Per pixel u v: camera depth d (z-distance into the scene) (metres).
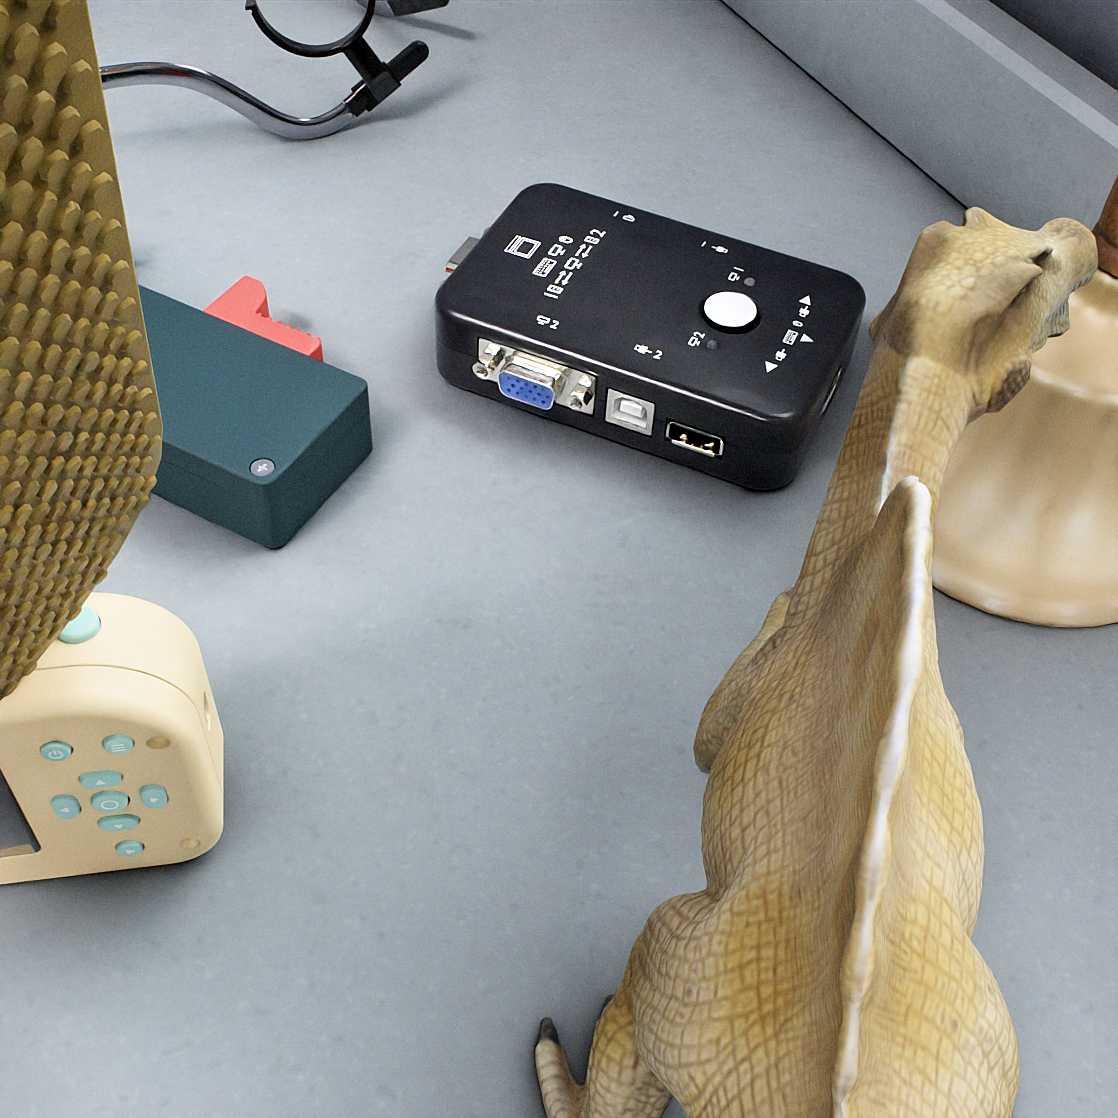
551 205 0.355
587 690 0.286
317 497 0.313
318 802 0.267
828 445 0.337
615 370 0.316
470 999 0.242
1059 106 0.356
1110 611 0.300
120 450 0.179
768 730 0.174
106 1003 0.239
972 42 0.376
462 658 0.290
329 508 0.317
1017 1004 0.245
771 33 0.457
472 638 0.294
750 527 0.318
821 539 0.206
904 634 0.133
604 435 0.332
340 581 0.303
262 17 0.390
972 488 0.301
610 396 0.322
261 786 0.268
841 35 0.425
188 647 0.236
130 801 0.236
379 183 0.402
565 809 0.268
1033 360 0.280
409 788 0.269
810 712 0.169
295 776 0.270
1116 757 0.280
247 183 0.399
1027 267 0.201
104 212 0.131
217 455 0.295
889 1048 0.142
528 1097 0.231
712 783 0.184
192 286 0.368
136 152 0.408
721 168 0.413
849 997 0.129
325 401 0.308
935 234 0.209
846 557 0.196
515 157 0.413
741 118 0.432
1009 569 0.300
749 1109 0.147
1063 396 0.278
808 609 0.200
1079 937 0.254
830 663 0.172
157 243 0.379
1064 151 0.359
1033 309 0.211
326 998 0.241
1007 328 0.205
